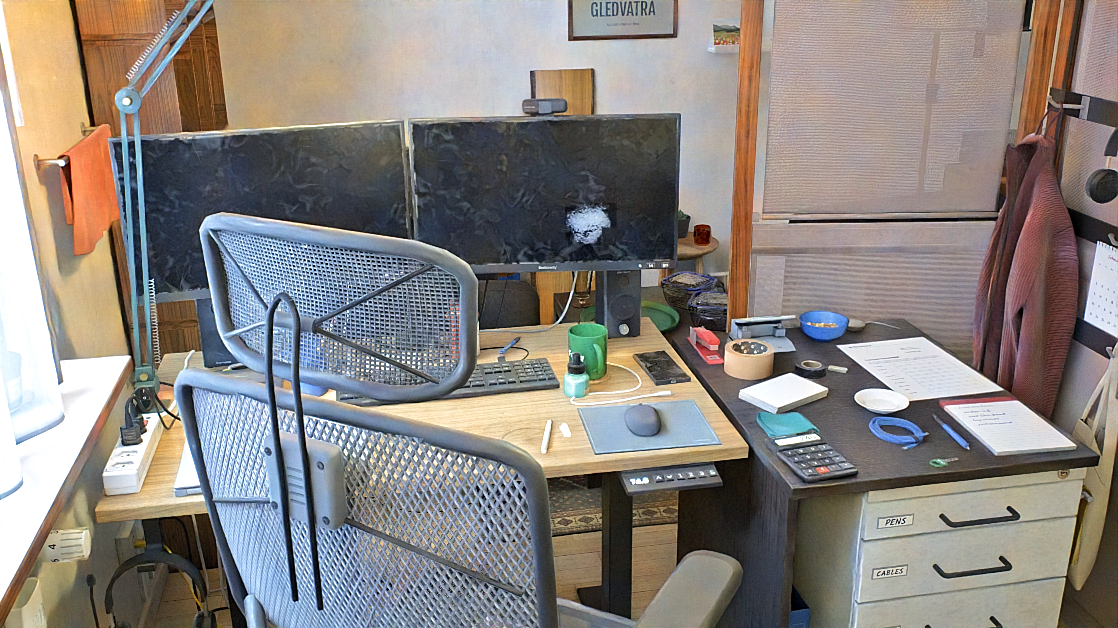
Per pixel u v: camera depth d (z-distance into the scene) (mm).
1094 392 2211
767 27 3836
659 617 1269
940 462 1785
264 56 3546
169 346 2587
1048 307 2241
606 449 1843
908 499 1790
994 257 2292
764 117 3950
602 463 1814
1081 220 2202
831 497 1920
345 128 2012
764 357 2117
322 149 2011
